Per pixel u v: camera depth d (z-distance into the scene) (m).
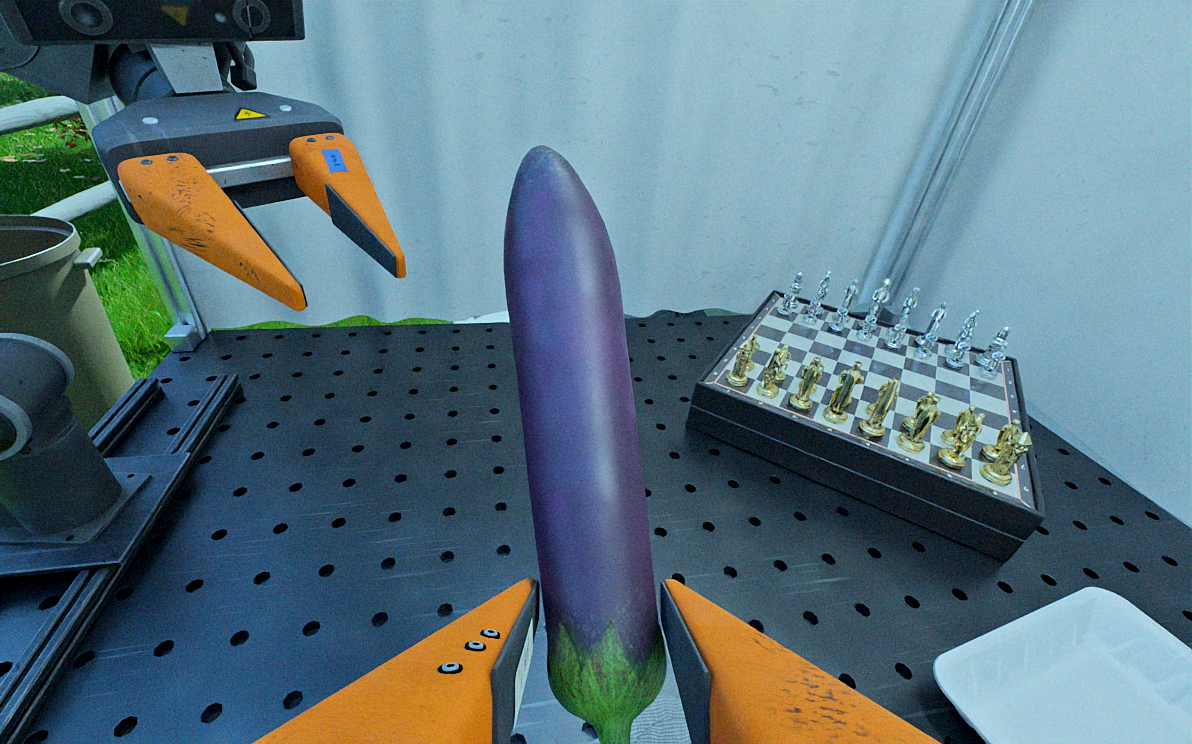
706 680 0.090
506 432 0.601
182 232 0.220
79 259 1.459
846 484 0.549
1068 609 0.417
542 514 0.151
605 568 0.136
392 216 0.721
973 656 0.380
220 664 0.369
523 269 0.194
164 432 0.562
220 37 0.265
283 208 0.676
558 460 0.154
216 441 0.556
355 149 0.277
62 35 0.227
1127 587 0.479
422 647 0.098
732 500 0.536
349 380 0.665
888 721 0.071
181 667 0.366
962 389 0.630
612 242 0.817
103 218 3.326
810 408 0.570
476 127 0.681
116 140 0.227
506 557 0.460
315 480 0.520
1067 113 0.653
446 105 0.649
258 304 0.757
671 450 0.595
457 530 0.481
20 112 2.047
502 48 0.644
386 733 0.068
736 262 0.870
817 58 0.695
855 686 0.388
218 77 0.274
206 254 0.220
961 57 0.749
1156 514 0.562
